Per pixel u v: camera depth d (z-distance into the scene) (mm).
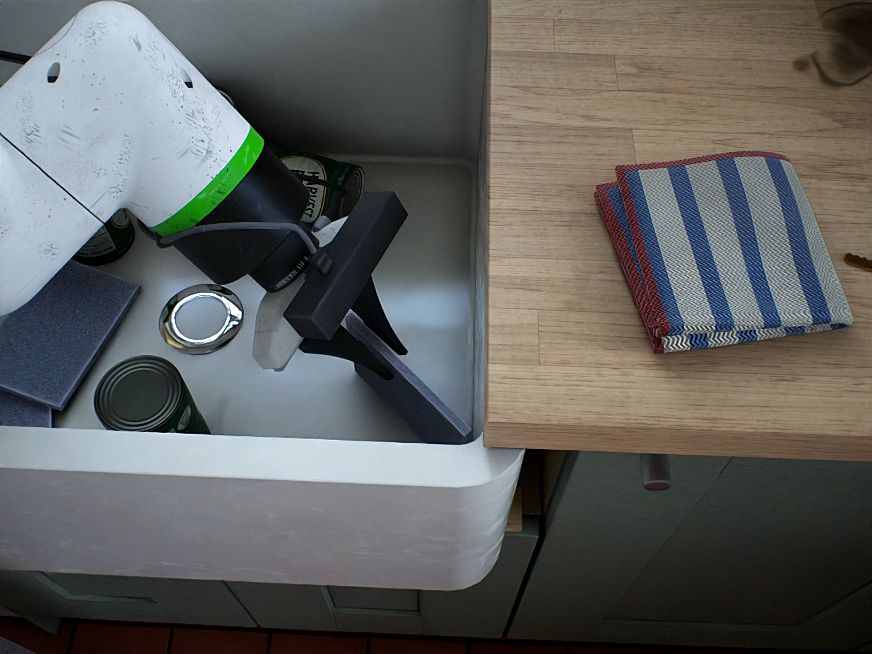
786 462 605
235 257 590
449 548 620
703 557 832
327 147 941
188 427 695
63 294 834
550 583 907
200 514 577
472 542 613
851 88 640
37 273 542
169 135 543
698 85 639
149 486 534
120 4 545
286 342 625
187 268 870
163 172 550
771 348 518
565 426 492
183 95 548
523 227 566
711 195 549
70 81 517
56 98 514
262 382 801
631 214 545
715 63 652
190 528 605
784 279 525
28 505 577
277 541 623
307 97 878
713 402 499
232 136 571
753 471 622
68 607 1113
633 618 1064
